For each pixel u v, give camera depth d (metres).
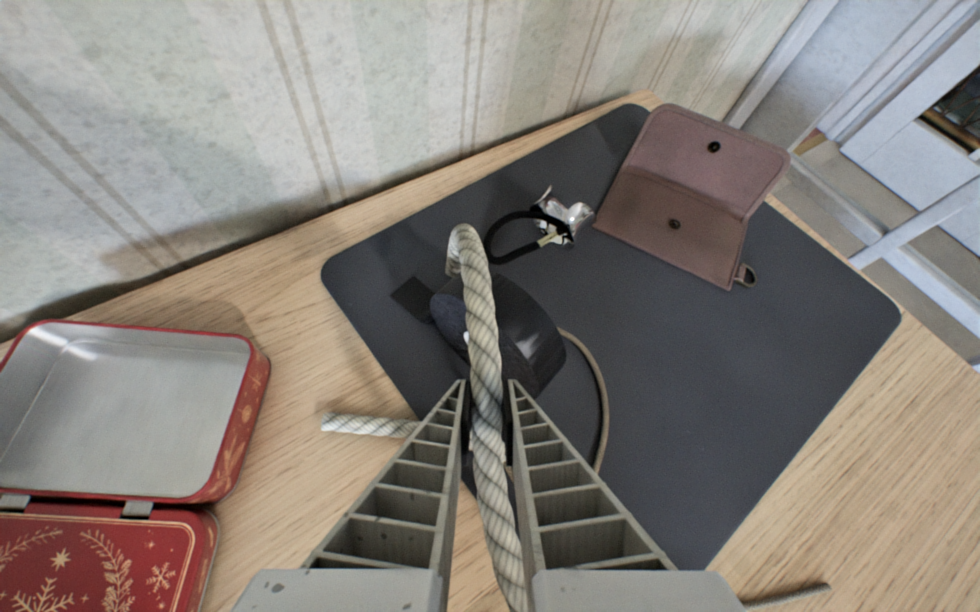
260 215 0.319
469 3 0.278
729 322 0.315
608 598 0.057
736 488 0.259
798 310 0.326
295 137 0.284
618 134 0.402
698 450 0.267
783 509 0.258
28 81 0.188
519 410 0.133
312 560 0.067
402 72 0.291
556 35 0.344
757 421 0.280
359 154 0.326
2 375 0.225
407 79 0.297
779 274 0.341
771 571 0.241
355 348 0.279
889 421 0.293
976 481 0.278
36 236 0.241
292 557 0.222
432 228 0.328
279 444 0.247
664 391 0.284
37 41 0.180
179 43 0.208
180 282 0.288
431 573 0.061
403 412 0.263
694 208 0.354
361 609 0.055
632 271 0.328
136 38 0.197
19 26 0.173
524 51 0.338
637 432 0.269
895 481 0.273
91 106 0.208
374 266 0.307
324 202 0.345
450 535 0.086
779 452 0.272
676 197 0.358
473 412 0.142
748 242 0.354
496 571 0.134
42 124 0.203
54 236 0.247
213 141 0.255
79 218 0.247
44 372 0.248
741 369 0.297
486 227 0.334
